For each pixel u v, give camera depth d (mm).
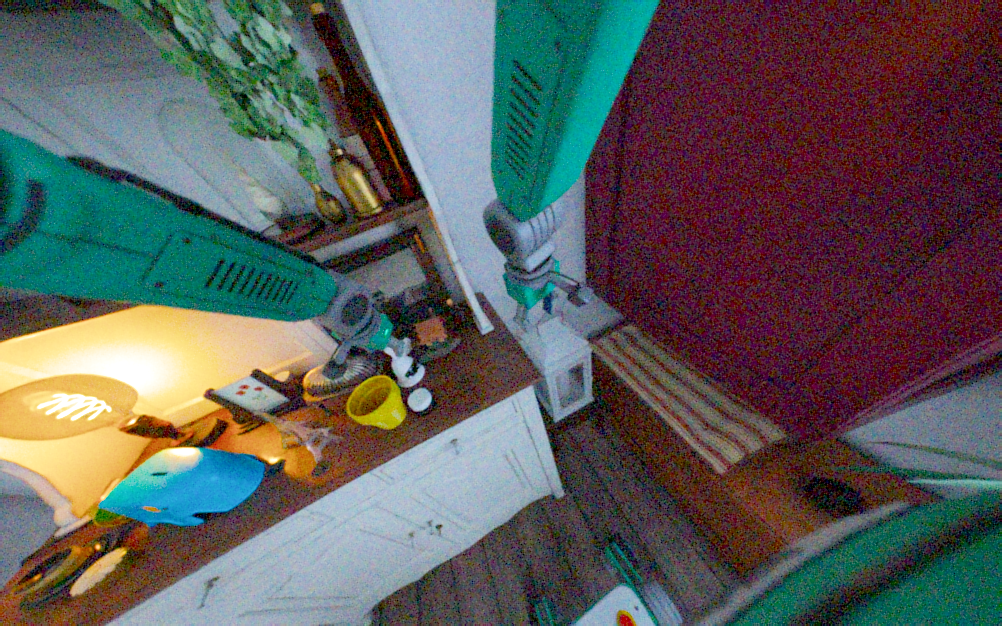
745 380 673
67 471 673
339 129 522
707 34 488
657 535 1163
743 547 963
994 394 651
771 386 630
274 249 253
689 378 1072
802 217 469
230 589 663
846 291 467
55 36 447
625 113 660
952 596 64
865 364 484
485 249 871
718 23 474
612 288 980
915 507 137
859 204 421
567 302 1166
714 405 986
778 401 631
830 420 566
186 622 663
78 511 663
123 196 173
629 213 769
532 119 184
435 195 545
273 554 655
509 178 242
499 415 684
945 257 384
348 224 547
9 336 485
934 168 372
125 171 181
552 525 1257
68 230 159
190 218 197
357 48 486
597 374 1373
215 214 215
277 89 394
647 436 1187
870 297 451
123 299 190
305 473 603
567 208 899
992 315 382
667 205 656
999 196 350
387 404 560
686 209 620
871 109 388
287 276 268
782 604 106
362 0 524
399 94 597
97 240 172
